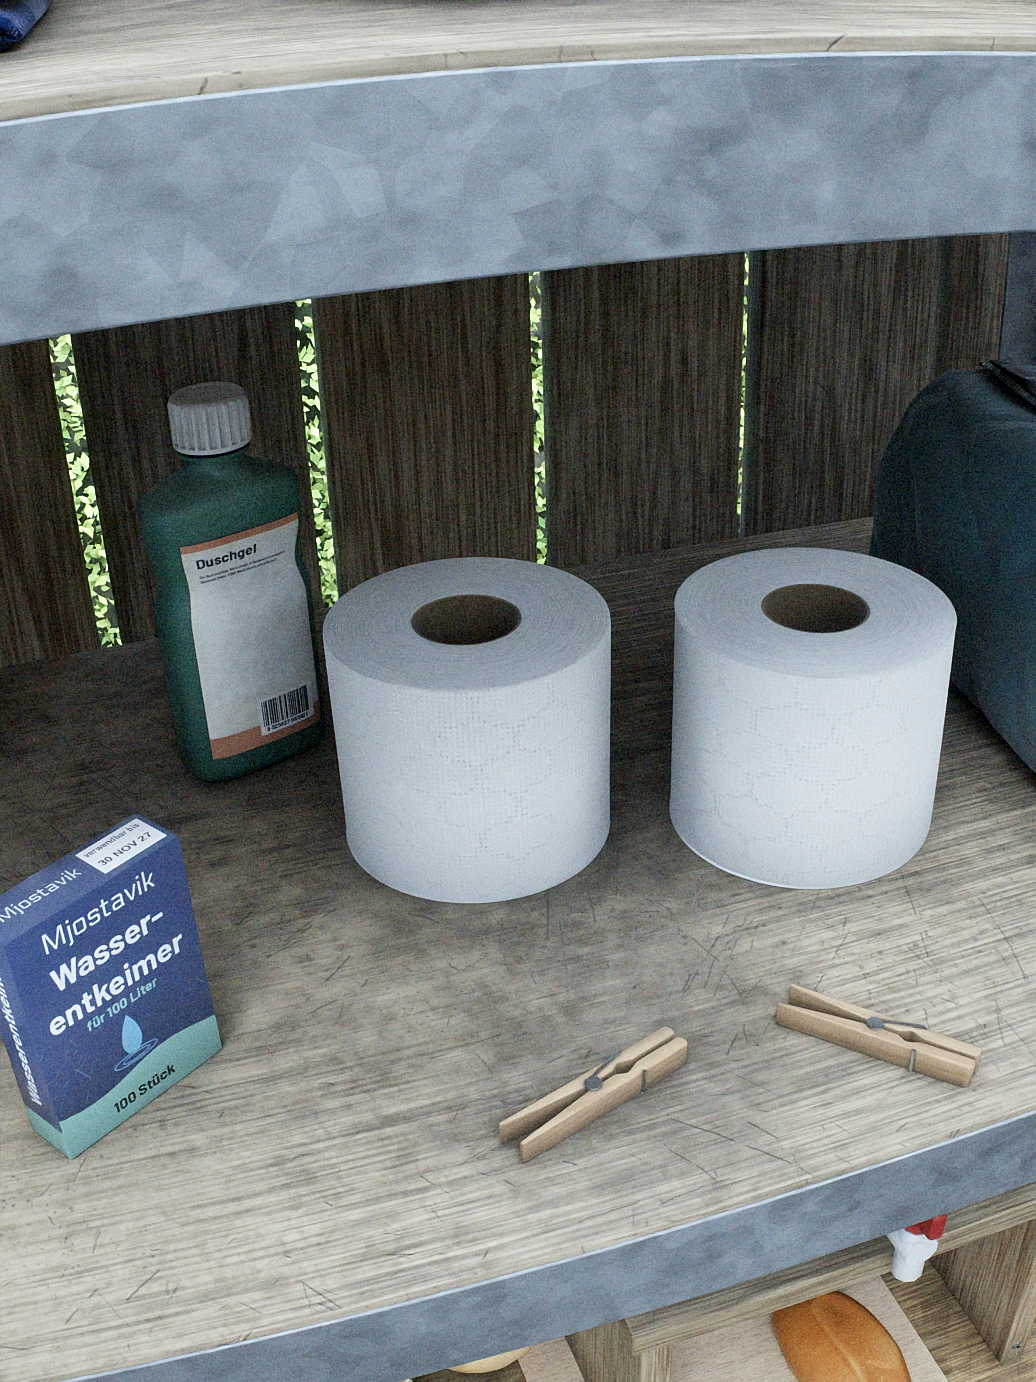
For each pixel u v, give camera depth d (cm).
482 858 57.7
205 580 61.3
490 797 56.2
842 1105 48.8
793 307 86.6
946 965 54.6
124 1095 48.4
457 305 80.1
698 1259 46.3
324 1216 45.3
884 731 55.4
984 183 30.6
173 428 59.3
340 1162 47.3
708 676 56.4
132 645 77.9
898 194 30.1
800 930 56.8
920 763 57.7
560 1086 50.1
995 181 30.7
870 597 59.1
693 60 27.4
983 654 65.6
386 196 26.9
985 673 65.8
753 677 54.8
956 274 88.8
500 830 57.1
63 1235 44.5
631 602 80.4
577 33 27.8
